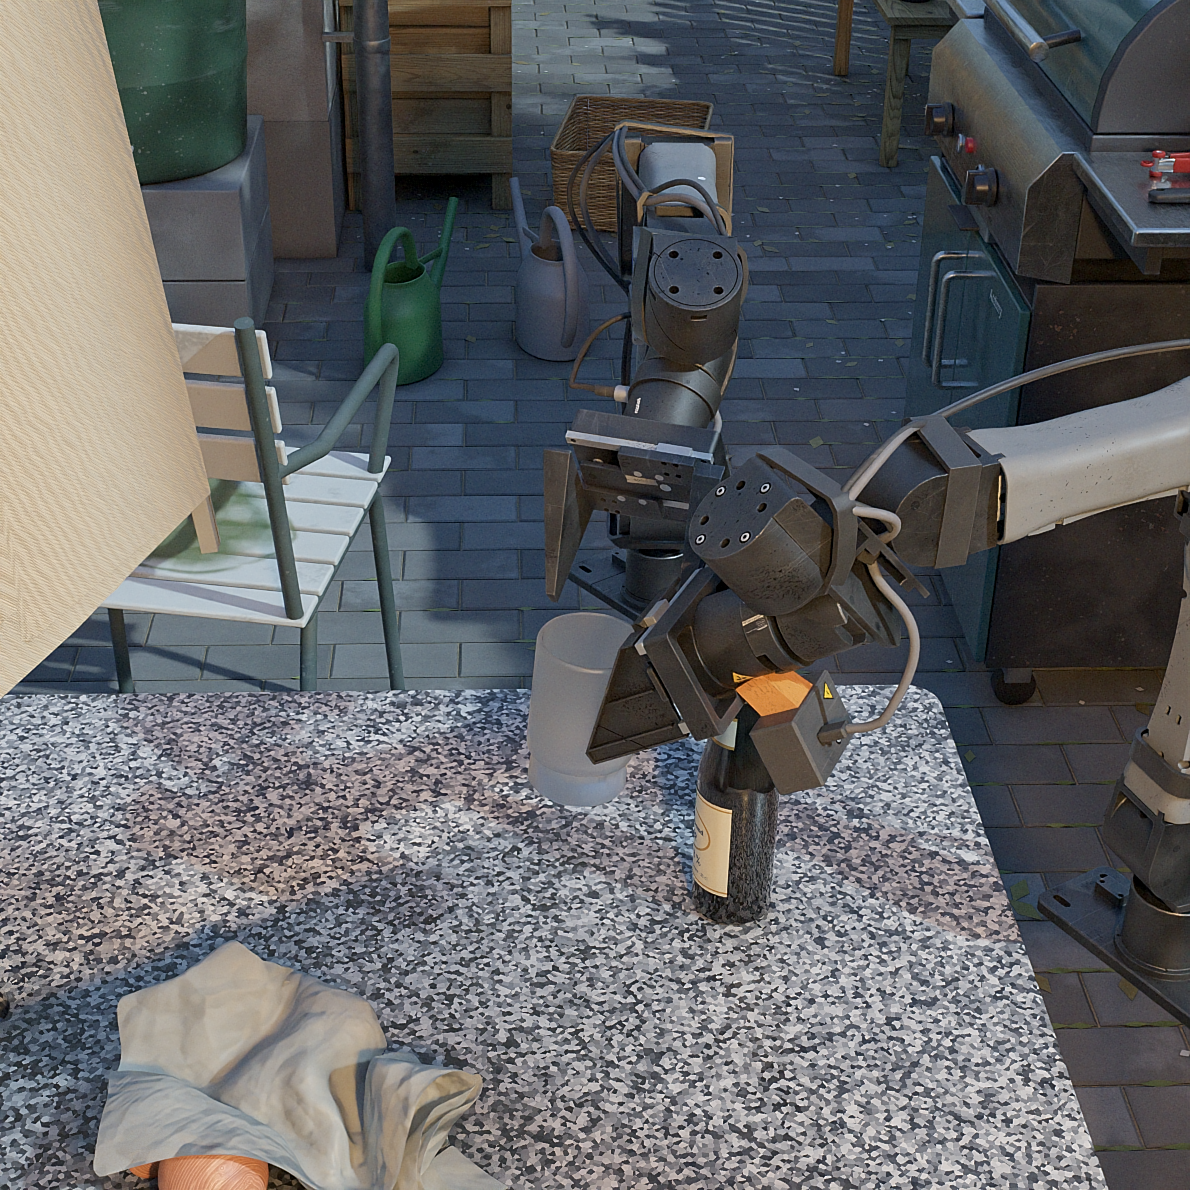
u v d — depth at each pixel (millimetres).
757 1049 1377
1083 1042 2461
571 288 4061
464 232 4836
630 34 6371
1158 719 1357
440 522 3586
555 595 1338
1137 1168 2285
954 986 1435
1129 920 1437
